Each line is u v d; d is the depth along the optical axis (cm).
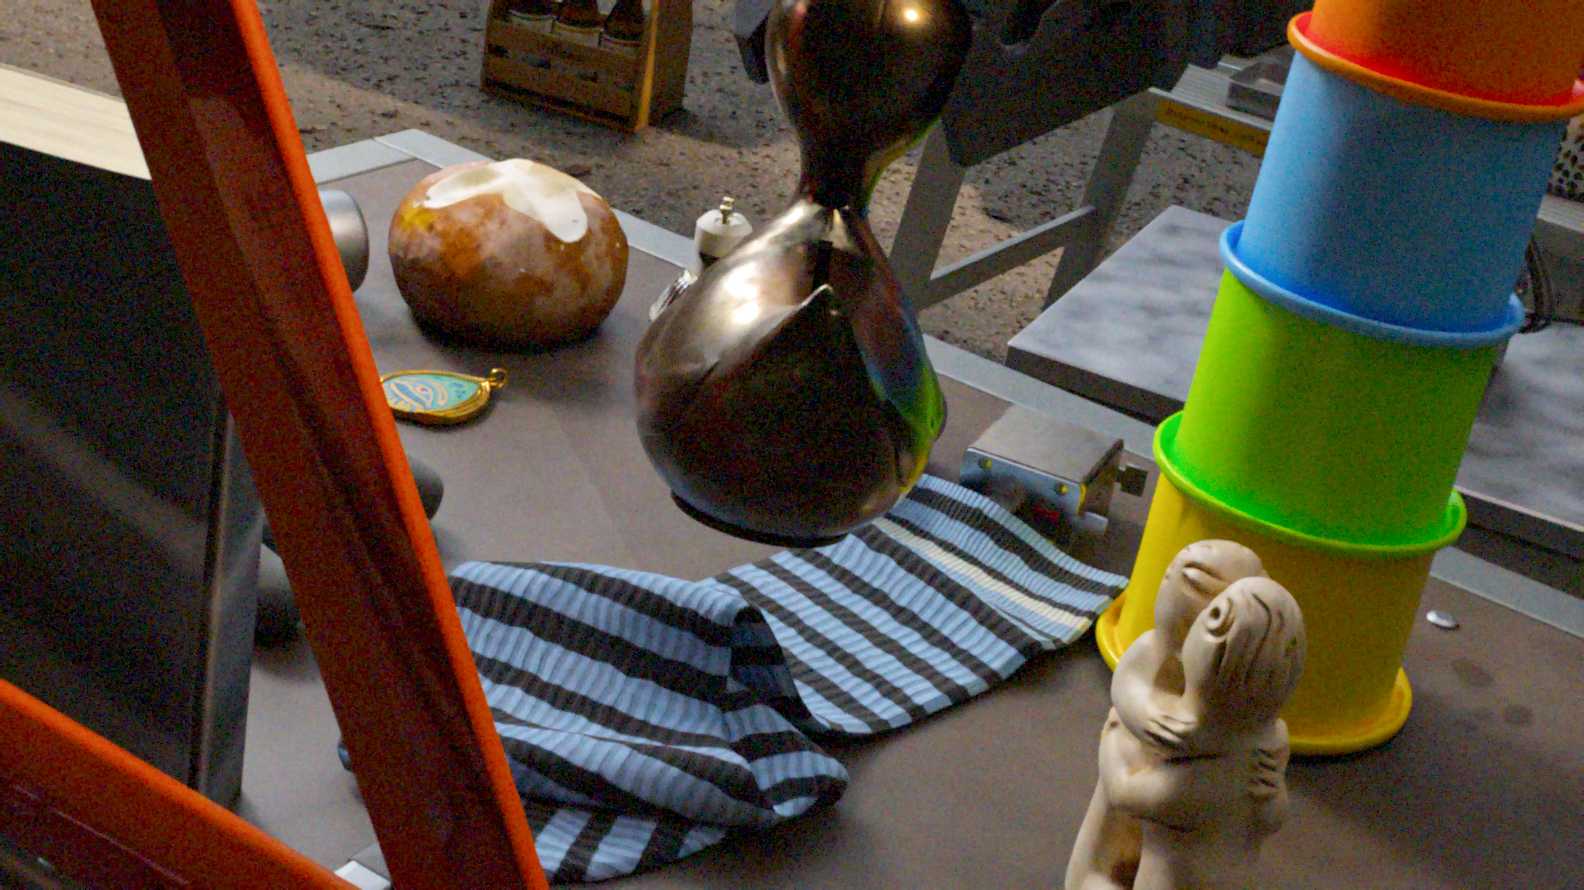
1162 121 187.5
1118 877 58.8
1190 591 54.9
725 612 62.3
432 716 45.8
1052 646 72.0
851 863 61.0
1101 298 126.5
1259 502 67.0
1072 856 60.1
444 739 45.8
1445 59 61.1
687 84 329.7
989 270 223.6
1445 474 67.2
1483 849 66.4
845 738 66.5
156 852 51.1
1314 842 65.3
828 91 46.2
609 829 60.0
